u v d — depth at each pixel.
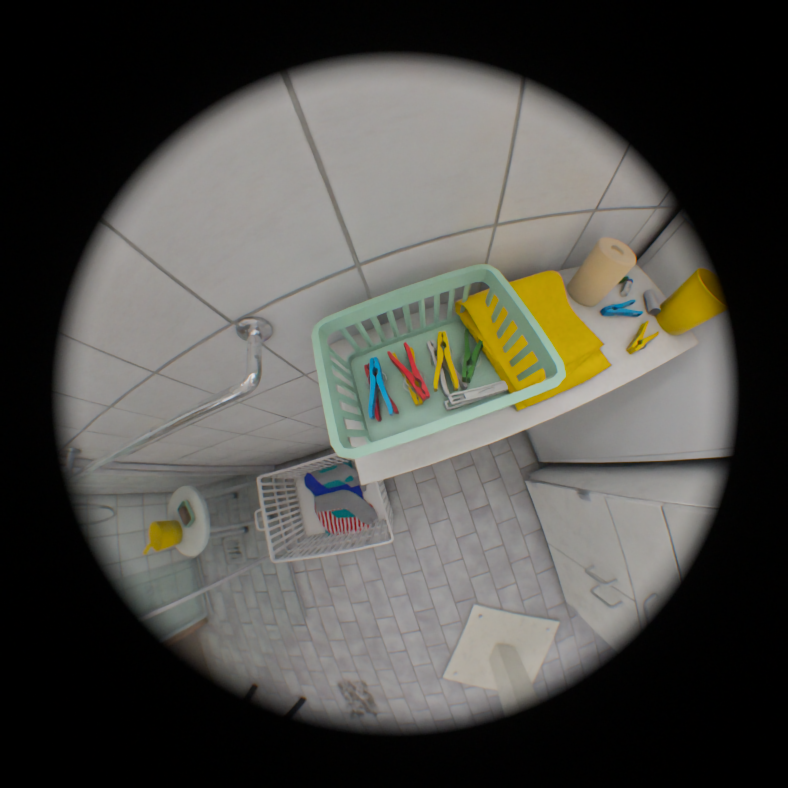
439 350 0.224
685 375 0.237
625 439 0.406
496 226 0.181
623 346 0.214
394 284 0.223
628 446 0.400
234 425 0.434
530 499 0.845
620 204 0.162
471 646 0.660
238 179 0.092
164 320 0.155
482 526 0.847
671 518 0.210
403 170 0.119
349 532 0.889
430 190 0.137
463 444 0.216
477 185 0.138
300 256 0.160
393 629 0.748
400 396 0.240
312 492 0.993
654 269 0.235
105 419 0.230
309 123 0.079
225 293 0.162
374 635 0.748
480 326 0.221
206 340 0.201
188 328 0.176
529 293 0.221
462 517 0.875
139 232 0.087
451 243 0.191
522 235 0.196
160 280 0.123
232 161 0.082
